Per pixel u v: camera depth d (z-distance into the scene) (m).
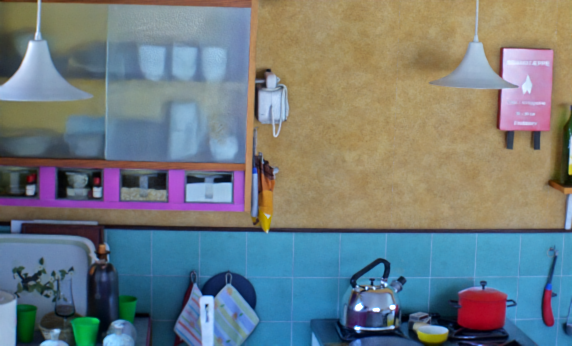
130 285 3.735
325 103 3.800
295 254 3.819
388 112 3.838
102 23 3.334
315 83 3.788
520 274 3.958
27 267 3.564
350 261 3.853
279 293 3.822
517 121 3.872
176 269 3.757
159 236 3.738
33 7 3.289
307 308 3.842
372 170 3.846
